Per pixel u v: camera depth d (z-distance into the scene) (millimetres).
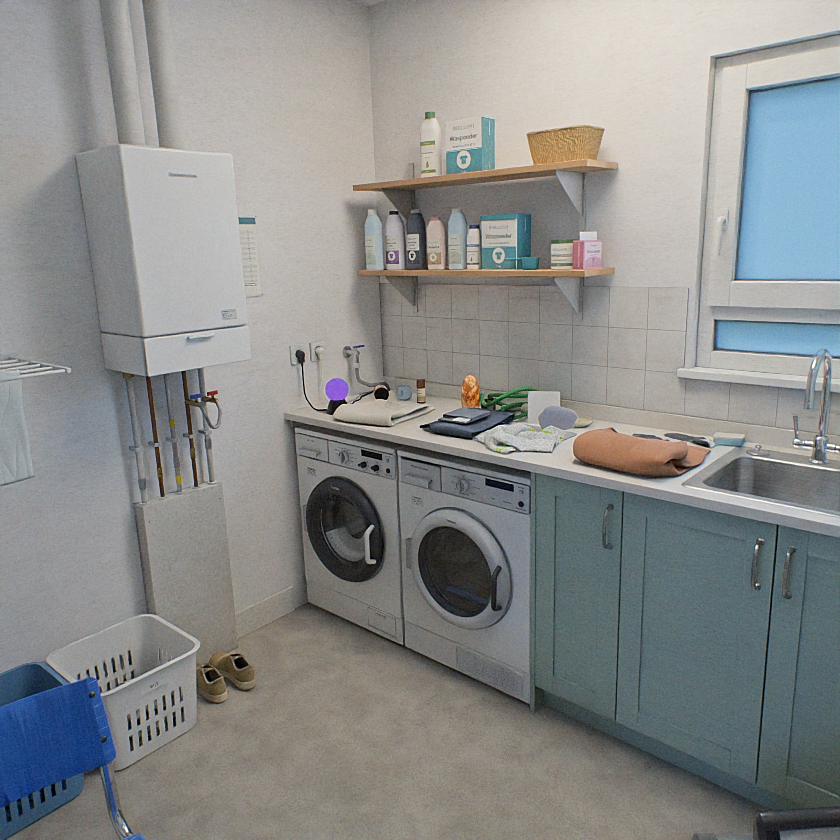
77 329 2378
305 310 3091
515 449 2393
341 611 3141
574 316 2757
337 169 3123
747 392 2392
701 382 2486
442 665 2797
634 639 2178
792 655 1876
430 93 3004
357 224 3253
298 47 2890
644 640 2165
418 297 3259
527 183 2787
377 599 2959
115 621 2618
